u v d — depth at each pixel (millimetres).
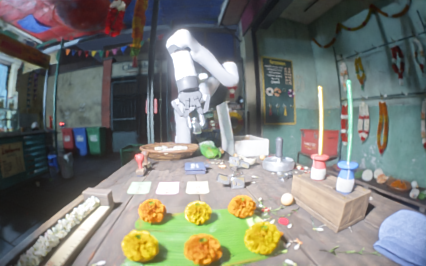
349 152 241
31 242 130
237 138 1208
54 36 2200
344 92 2017
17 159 1487
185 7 2224
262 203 373
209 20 2673
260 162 785
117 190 447
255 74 2501
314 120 2692
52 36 2170
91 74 4629
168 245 224
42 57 1894
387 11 872
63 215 230
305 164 2727
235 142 903
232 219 306
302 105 2648
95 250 194
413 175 857
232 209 302
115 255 192
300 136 2679
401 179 1025
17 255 92
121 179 546
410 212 134
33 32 1759
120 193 429
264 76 2532
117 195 413
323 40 2264
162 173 634
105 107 4761
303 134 2502
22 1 917
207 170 675
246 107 2597
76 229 216
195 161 833
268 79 2542
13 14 1028
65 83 4530
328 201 244
